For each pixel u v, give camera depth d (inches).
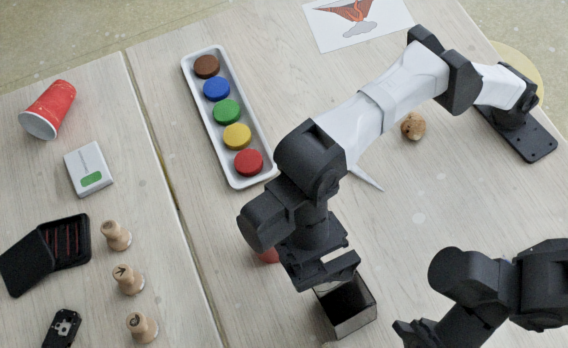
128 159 50.19
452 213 45.32
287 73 53.12
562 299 28.09
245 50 54.82
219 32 56.15
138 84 53.98
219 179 48.50
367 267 43.85
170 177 49.01
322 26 55.35
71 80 54.88
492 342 40.54
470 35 53.41
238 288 43.92
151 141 50.97
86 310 44.11
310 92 51.90
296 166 30.81
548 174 46.20
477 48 52.64
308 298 43.11
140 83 54.01
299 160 30.76
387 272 43.53
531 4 85.57
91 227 47.40
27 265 45.46
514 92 42.37
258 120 50.96
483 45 52.74
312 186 30.81
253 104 51.81
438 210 45.54
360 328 41.76
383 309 42.26
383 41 53.93
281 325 42.34
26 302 44.82
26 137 52.20
